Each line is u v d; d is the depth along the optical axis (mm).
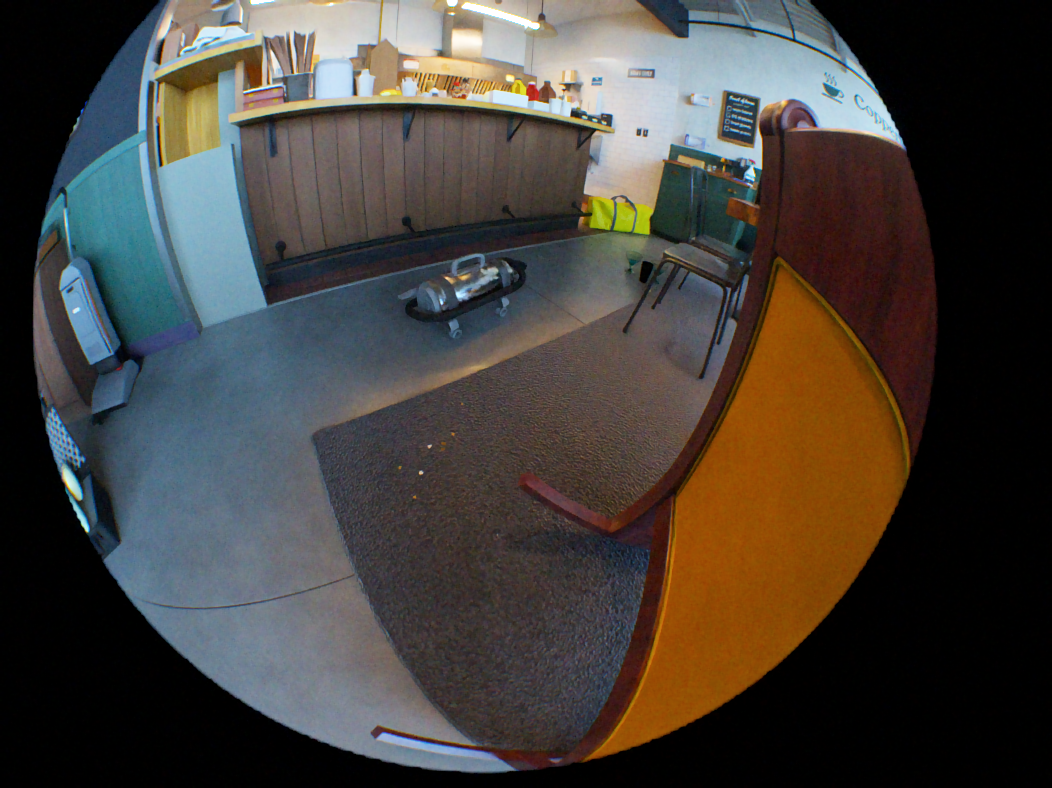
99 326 599
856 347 87
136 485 461
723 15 1470
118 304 787
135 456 546
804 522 94
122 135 474
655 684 127
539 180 2428
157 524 404
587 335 1381
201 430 755
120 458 496
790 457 143
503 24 3581
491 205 2302
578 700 257
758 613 81
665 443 866
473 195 2165
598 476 781
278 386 1000
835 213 103
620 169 3594
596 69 3226
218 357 1082
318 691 220
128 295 822
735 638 83
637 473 780
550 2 2599
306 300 1543
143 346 963
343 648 350
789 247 176
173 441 675
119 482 418
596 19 2796
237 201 1123
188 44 588
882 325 61
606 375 1153
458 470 794
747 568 135
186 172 879
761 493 169
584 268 2093
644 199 3452
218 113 1006
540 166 2358
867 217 68
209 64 707
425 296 1234
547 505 609
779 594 74
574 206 2787
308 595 443
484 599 497
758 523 153
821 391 123
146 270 863
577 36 3179
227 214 1118
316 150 1415
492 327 1419
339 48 2728
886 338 56
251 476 676
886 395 51
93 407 534
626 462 816
